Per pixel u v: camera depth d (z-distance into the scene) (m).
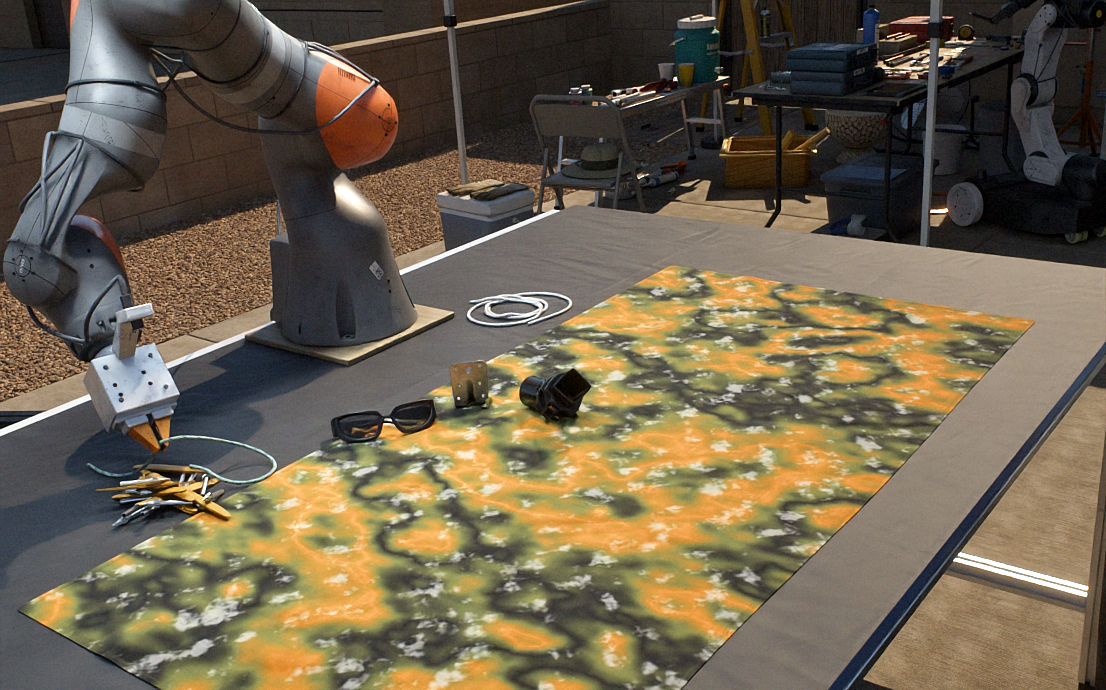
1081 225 5.170
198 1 1.559
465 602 1.279
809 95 4.848
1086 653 2.398
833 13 8.357
